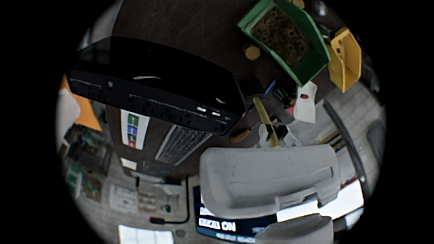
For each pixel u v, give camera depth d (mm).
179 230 2146
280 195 84
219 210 72
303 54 180
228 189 91
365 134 663
